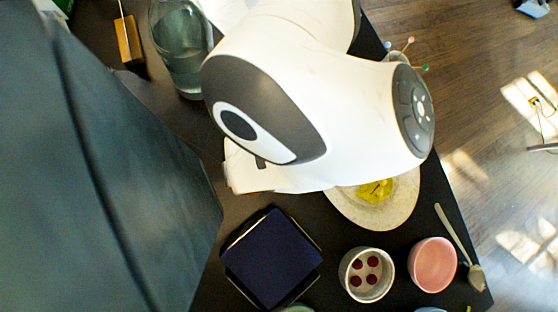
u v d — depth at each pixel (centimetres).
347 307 47.4
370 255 49.2
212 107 17.5
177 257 10.8
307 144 16.9
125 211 7.8
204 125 47.1
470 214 165.8
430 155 56.6
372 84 14.7
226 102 15.6
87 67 9.0
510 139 186.4
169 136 23.3
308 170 22.5
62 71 7.3
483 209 169.2
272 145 17.6
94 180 7.1
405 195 51.2
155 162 14.4
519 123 192.1
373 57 57.3
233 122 17.6
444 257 50.4
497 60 198.0
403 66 15.6
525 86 201.8
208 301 42.5
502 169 179.3
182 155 26.6
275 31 15.6
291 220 41.7
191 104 47.2
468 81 184.7
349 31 20.7
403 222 52.6
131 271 6.9
